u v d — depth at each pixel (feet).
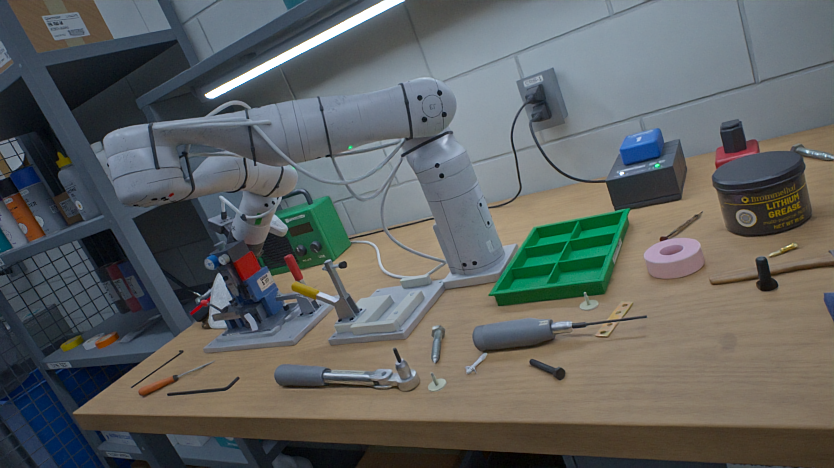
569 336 2.259
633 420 1.702
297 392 2.746
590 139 3.906
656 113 3.637
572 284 2.484
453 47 4.071
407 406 2.255
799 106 3.267
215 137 2.586
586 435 1.795
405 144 3.051
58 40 4.525
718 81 3.399
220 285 4.312
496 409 2.012
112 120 6.242
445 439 2.120
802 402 1.520
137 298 6.544
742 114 3.417
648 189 3.105
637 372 1.896
